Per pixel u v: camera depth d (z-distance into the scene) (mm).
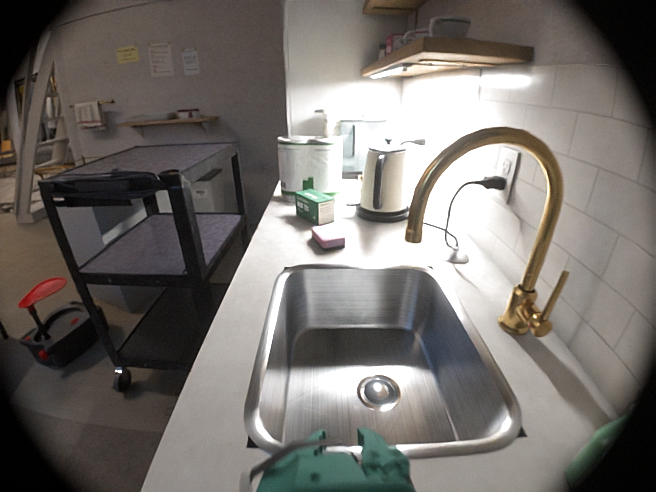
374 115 1366
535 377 425
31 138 2939
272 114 2771
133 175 942
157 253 1286
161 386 1446
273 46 2509
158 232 1482
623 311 364
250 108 2745
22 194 3238
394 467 117
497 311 567
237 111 2756
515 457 323
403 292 741
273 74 2614
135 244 1365
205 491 299
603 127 391
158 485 300
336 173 1077
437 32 643
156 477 308
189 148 1408
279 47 2513
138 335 1496
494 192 709
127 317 1906
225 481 310
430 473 316
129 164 1130
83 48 2447
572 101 449
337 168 1072
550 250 525
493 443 341
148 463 1102
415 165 1361
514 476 303
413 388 615
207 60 2552
